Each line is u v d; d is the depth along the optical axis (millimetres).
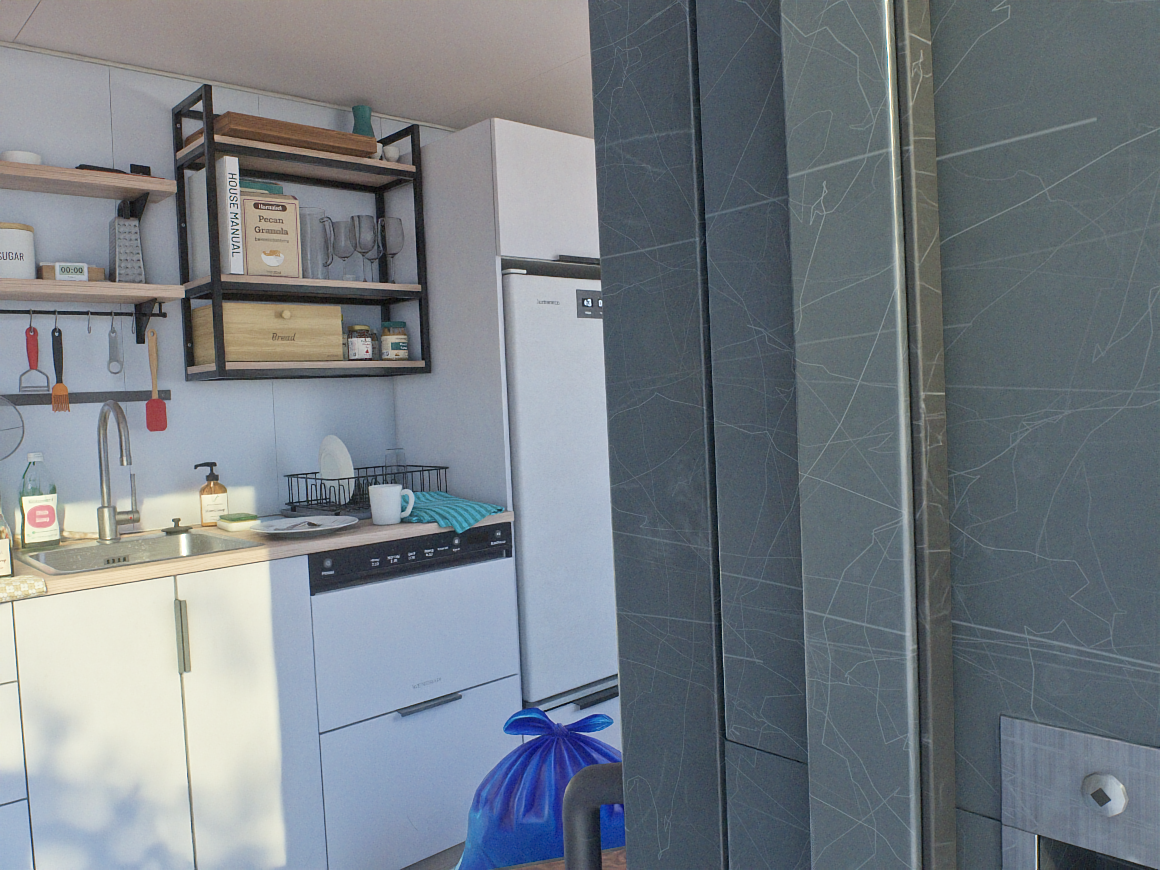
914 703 151
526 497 2516
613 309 244
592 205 2709
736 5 185
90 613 1765
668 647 236
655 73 228
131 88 2365
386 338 2686
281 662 2034
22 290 2038
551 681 2573
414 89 2665
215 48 2281
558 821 2021
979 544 154
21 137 2188
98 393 2304
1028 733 149
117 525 2217
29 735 1688
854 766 158
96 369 2305
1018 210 147
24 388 2139
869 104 150
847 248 154
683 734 234
